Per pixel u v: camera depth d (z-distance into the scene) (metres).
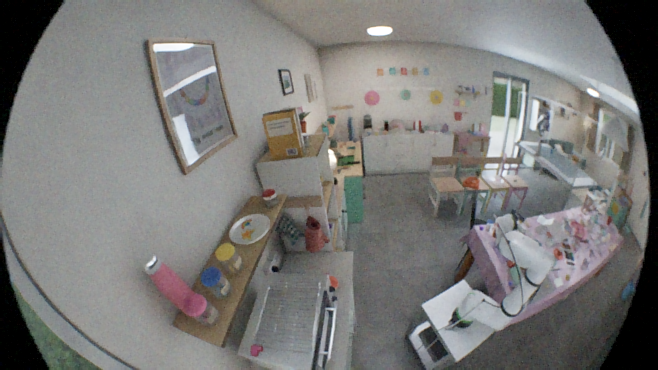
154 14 0.270
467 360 0.997
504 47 1.648
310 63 2.426
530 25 0.567
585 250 0.623
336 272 1.118
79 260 0.168
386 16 1.425
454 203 2.761
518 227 0.887
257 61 0.994
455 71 2.791
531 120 2.748
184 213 0.533
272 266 1.033
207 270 0.472
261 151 1.087
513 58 2.176
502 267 0.976
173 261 0.462
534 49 1.082
